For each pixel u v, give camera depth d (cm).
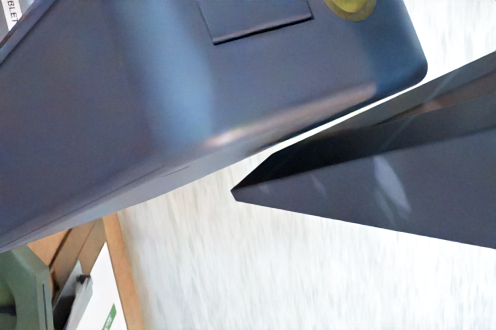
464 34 74.2
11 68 10.8
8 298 50.6
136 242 92.1
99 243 78.9
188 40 8.3
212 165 11.1
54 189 10.8
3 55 10.9
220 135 8.3
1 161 12.1
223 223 88.9
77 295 68.7
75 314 70.4
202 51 8.3
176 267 93.0
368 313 92.3
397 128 10.0
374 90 9.2
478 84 10.2
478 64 10.8
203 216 88.9
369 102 10.0
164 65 8.3
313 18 9.0
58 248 71.0
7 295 50.5
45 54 9.9
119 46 8.5
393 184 9.5
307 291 91.9
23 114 10.9
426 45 75.4
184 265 92.7
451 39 74.7
